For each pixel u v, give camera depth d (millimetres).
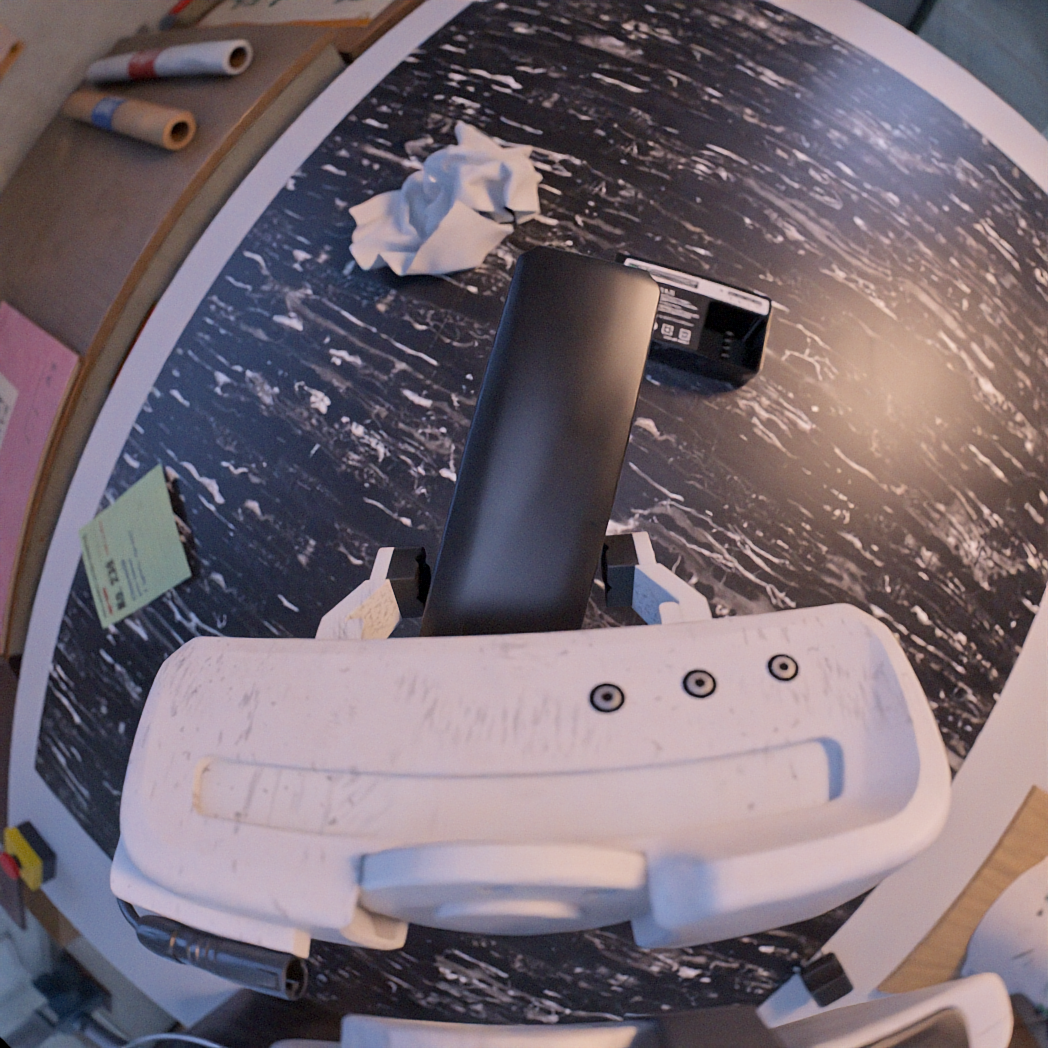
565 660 122
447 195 363
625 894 81
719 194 385
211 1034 266
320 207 410
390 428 394
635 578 161
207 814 92
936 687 353
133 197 443
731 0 396
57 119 486
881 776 86
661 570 156
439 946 371
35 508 429
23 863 355
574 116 398
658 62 396
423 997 368
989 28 1206
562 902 83
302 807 96
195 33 463
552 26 406
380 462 393
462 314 394
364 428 395
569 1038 51
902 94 376
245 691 117
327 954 377
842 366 372
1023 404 356
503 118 402
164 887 78
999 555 353
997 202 364
